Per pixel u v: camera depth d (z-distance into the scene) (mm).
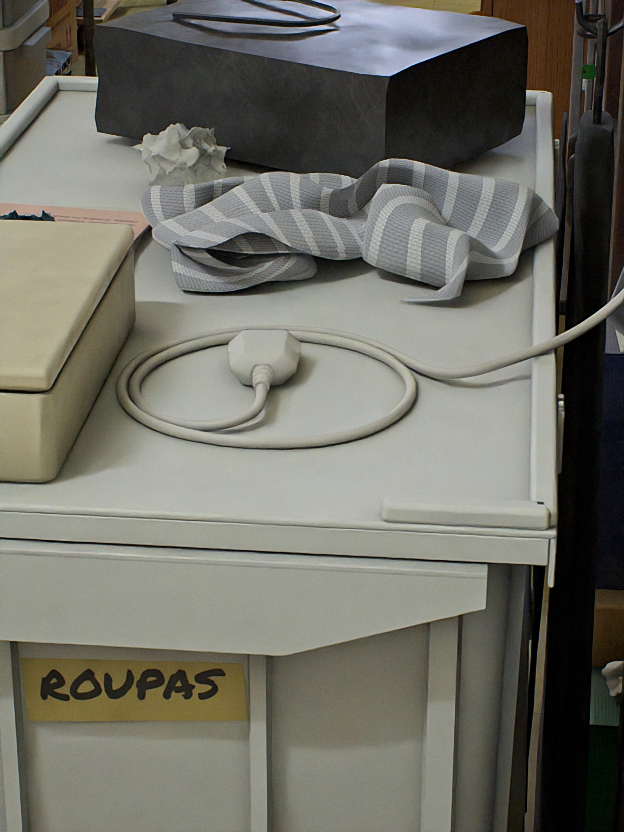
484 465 922
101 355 987
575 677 1452
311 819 955
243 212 1135
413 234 1113
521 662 1404
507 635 938
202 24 1352
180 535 881
